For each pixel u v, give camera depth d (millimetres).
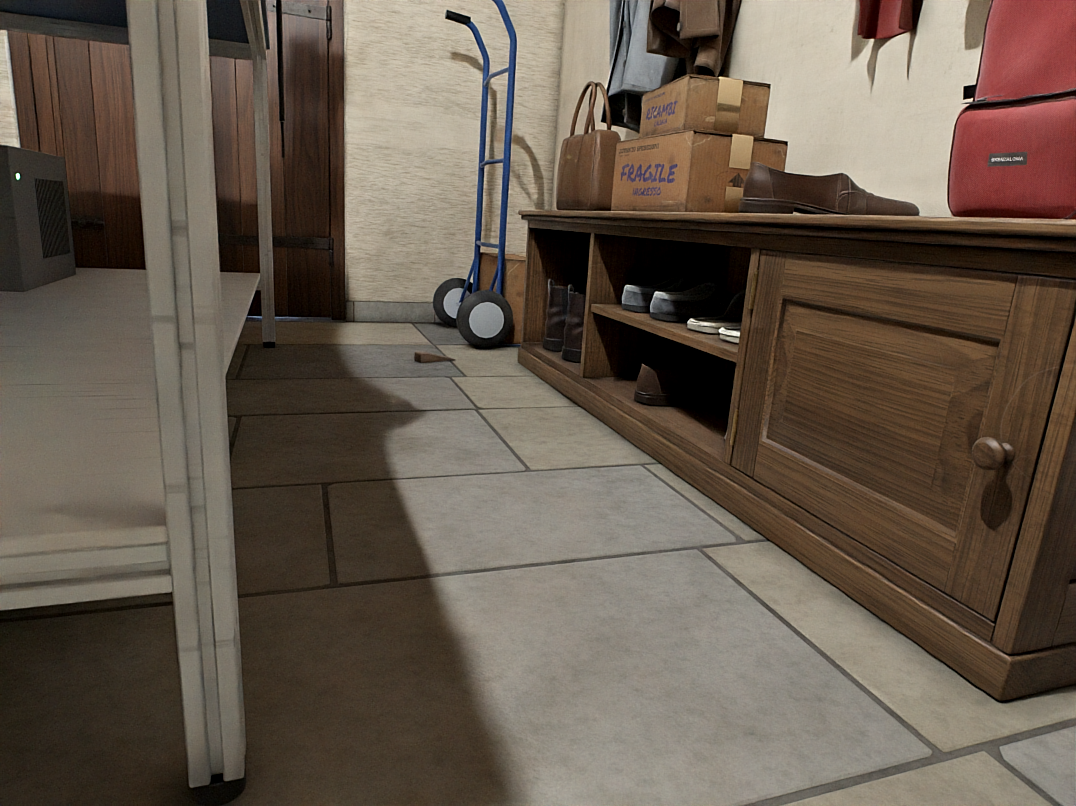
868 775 588
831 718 653
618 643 751
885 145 1266
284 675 665
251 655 691
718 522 1089
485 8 2653
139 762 549
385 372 1953
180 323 430
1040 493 650
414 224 2777
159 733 581
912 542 790
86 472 528
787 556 983
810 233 911
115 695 622
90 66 2315
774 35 1551
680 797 551
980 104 790
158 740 573
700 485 1201
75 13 1730
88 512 462
